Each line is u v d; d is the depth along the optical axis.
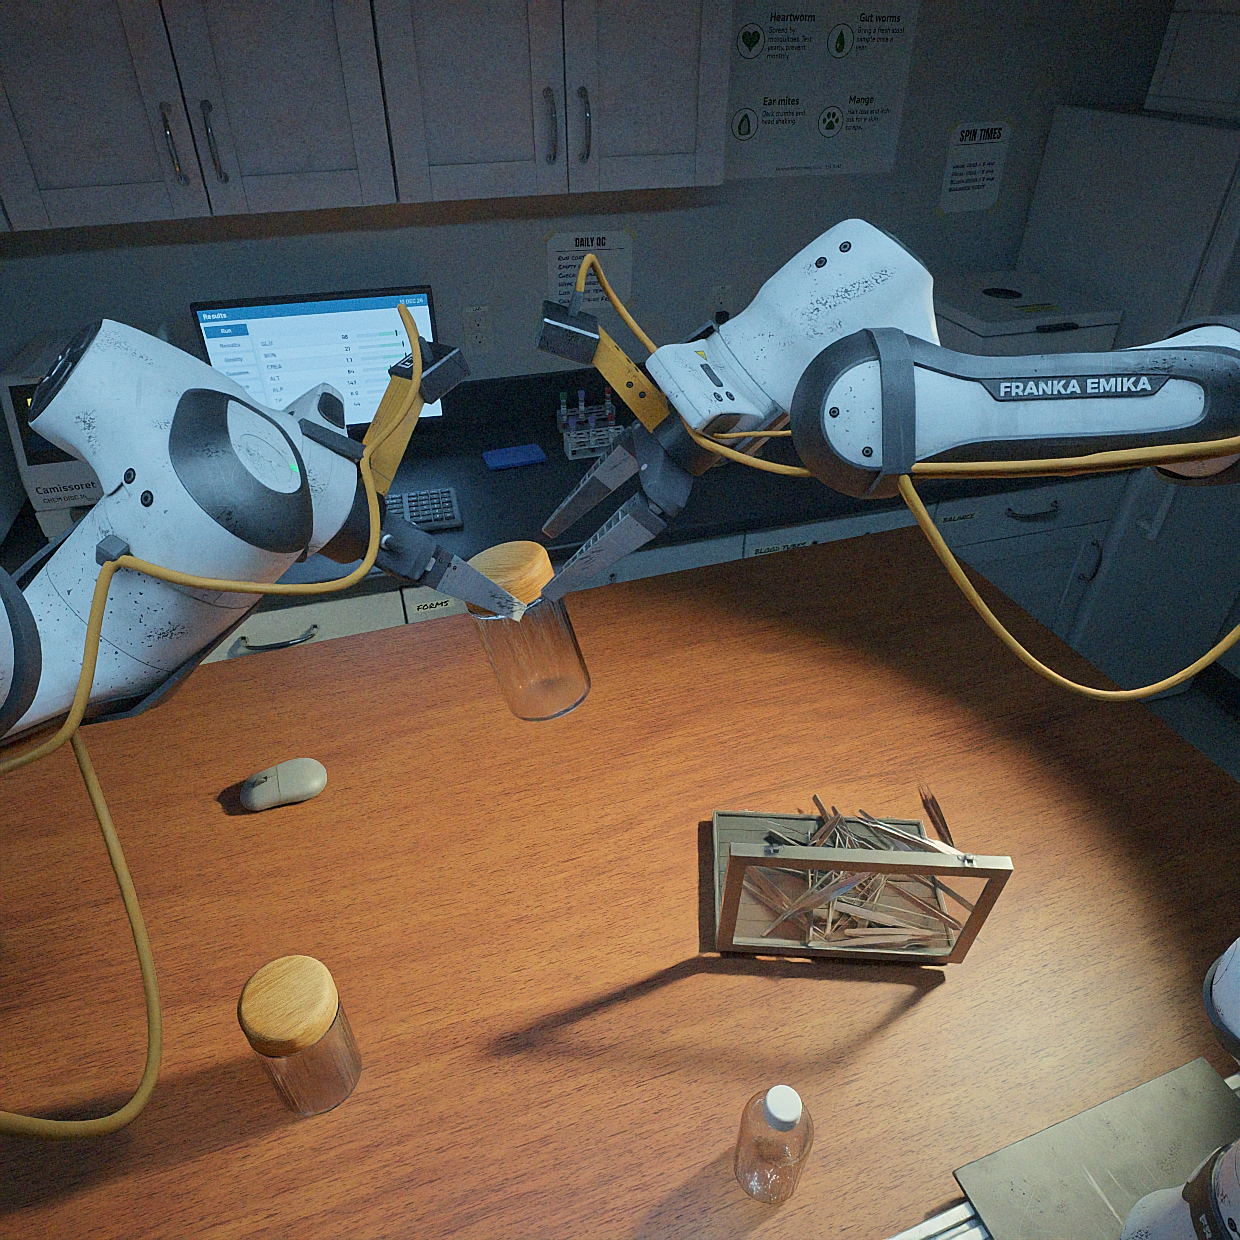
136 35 1.220
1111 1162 0.727
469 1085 0.820
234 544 0.424
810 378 0.517
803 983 0.906
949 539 1.917
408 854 1.045
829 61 1.820
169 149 1.280
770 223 1.991
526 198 1.807
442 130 1.414
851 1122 0.791
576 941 0.948
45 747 0.404
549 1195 0.742
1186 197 1.716
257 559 0.436
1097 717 1.241
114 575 0.424
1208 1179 0.593
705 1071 0.831
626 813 1.098
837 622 1.433
